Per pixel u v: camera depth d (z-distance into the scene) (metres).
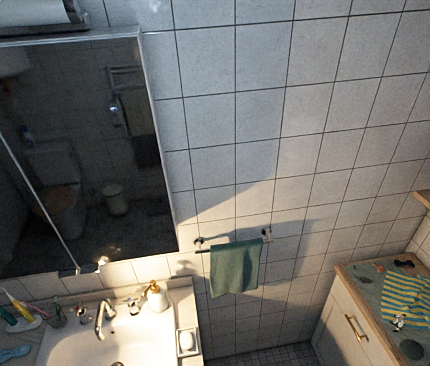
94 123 0.653
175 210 1.046
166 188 0.802
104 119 0.651
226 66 0.756
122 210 0.826
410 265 1.343
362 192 1.146
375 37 0.771
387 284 1.282
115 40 0.557
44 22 0.568
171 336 1.130
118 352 1.231
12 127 0.629
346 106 0.889
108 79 0.599
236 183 1.012
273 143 0.932
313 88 0.835
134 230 0.883
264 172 1.002
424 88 0.894
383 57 0.810
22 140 0.651
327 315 1.593
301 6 0.697
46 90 0.593
